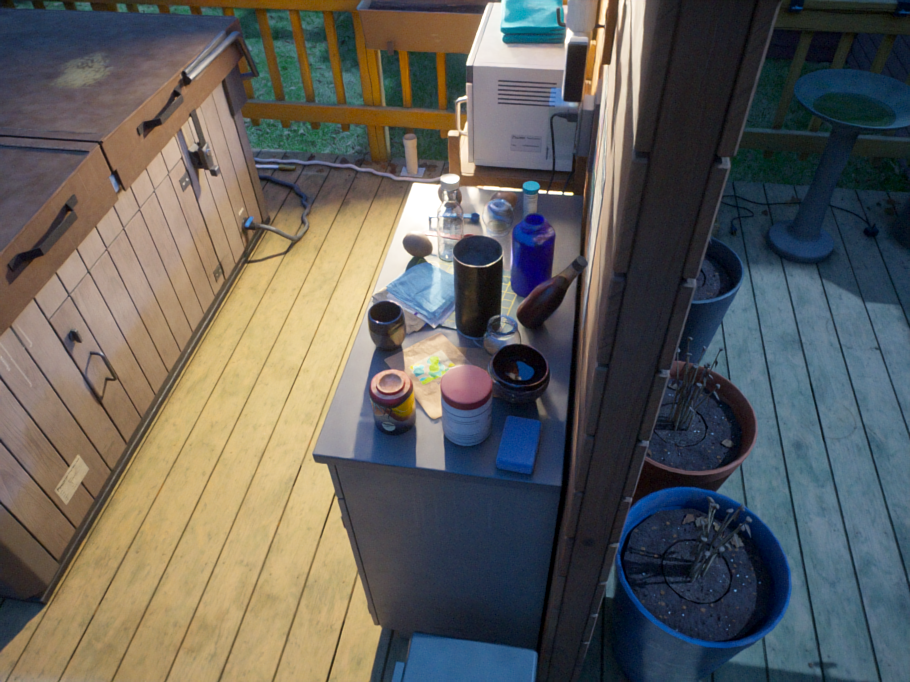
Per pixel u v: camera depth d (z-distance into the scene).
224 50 2.594
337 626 1.963
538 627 1.719
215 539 2.160
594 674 1.857
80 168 1.893
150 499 2.266
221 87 2.694
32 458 1.893
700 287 2.121
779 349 2.654
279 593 2.034
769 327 2.737
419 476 1.299
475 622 1.761
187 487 2.294
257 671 1.883
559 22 1.284
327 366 2.653
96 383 2.131
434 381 1.386
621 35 1.025
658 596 1.517
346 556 2.110
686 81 0.577
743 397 1.931
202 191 2.636
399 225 1.757
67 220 1.803
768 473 2.275
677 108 0.595
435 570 1.580
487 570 1.537
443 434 1.303
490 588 1.601
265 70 5.283
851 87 2.724
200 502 2.253
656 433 1.917
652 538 1.610
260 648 1.926
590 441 0.955
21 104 2.145
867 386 2.517
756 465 2.297
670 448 1.880
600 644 1.910
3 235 1.692
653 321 0.777
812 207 2.899
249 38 5.784
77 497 2.097
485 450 1.275
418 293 1.548
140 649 1.931
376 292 1.560
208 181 2.674
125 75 2.289
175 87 2.301
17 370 1.806
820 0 2.713
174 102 2.229
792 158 4.242
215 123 2.678
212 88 2.537
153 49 2.445
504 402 1.352
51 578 2.013
